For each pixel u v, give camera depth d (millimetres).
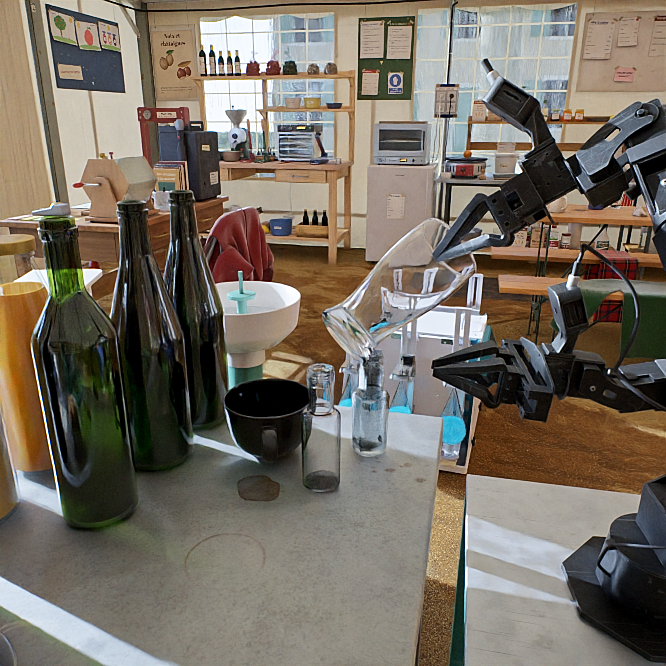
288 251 5695
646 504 736
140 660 438
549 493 958
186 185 3273
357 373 2052
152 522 589
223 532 575
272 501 622
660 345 2652
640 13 4694
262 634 461
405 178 4842
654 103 503
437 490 2023
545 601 742
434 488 647
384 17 5137
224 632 462
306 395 724
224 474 669
